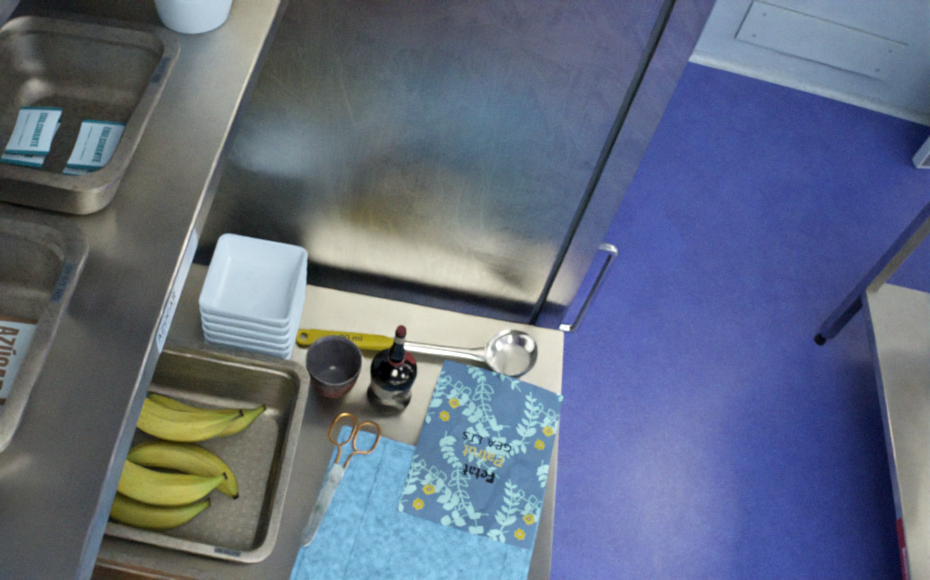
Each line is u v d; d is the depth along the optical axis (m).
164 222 0.640
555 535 2.081
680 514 2.164
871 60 3.086
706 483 2.225
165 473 1.030
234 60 0.748
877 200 2.963
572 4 0.870
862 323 2.625
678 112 3.023
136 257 0.619
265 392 1.138
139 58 0.672
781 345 2.520
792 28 3.027
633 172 1.064
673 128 2.970
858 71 3.137
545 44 0.916
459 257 1.234
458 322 1.295
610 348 2.413
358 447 1.154
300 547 1.065
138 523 1.018
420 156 1.077
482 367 1.259
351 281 1.309
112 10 0.762
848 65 3.122
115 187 0.628
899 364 2.171
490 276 1.262
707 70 3.193
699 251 2.671
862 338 2.591
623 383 2.356
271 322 1.089
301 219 1.202
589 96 0.968
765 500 2.223
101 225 0.629
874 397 2.472
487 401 1.226
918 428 2.066
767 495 2.232
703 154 2.923
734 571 2.097
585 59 0.926
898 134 3.208
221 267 1.141
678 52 0.907
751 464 2.278
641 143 1.023
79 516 0.508
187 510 1.034
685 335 2.481
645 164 2.844
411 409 1.203
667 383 2.379
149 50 0.666
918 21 2.931
